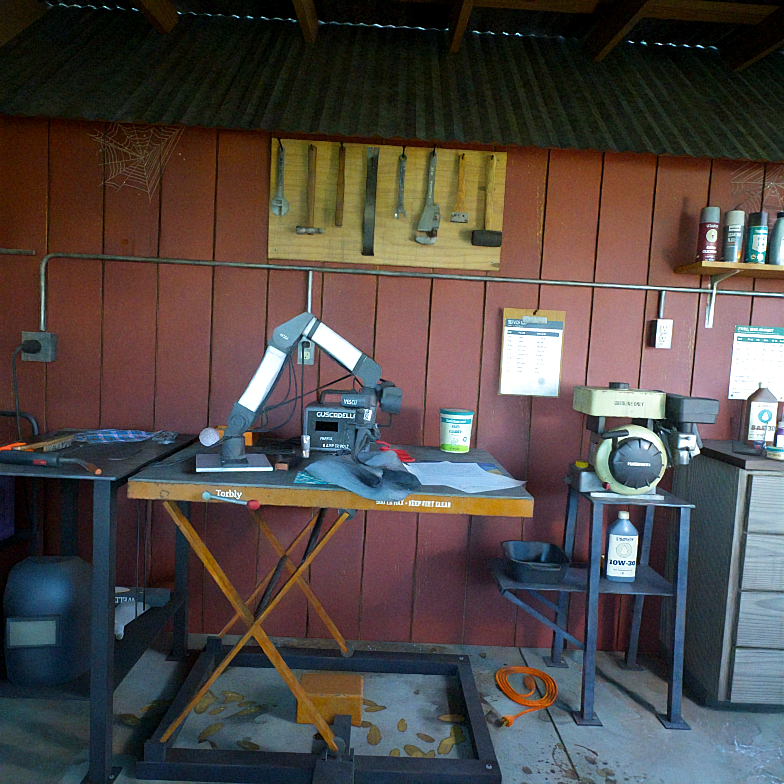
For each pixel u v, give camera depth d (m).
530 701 2.003
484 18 2.758
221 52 2.547
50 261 2.237
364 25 2.899
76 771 1.586
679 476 2.287
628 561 2.025
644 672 2.241
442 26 2.857
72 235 2.231
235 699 1.937
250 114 2.162
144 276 2.247
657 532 2.356
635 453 1.895
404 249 2.240
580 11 2.531
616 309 2.288
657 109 2.370
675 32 2.789
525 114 2.276
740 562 1.935
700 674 2.074
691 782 1.669
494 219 2.237
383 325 2.277
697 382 2.314
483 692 2.053
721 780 1.683
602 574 2.093
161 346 2.268
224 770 1.570
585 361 2.301
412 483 1.545
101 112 2.109
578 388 2.068
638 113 2.345
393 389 1.662
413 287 2.268
